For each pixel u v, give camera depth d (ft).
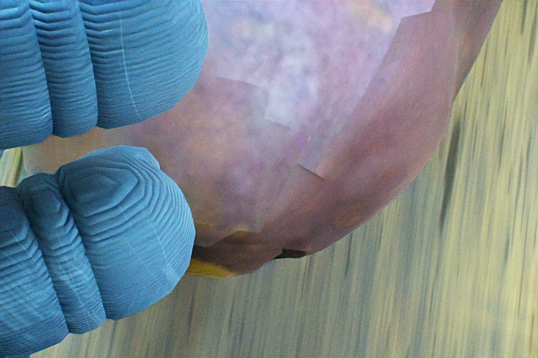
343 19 0.377
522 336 0.593
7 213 0.285
